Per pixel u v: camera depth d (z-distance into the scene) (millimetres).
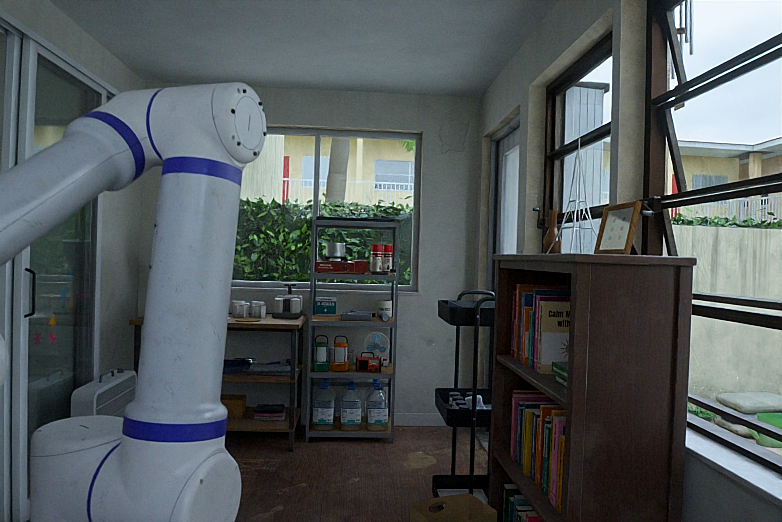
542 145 2804
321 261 3562
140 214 3748
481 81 3549
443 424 3902
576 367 1317
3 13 2018
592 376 1330
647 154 1805
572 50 2302
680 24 1864
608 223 1516
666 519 1347
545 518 1481
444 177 3899
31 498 849
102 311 3206
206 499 805
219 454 845
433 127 3890
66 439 841
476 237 3897
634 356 1337
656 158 1798
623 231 1418
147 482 784
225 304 884
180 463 797
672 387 1345
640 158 1829
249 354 3811
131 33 2895
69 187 771
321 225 3815
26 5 2333
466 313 2259
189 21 2731
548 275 2051
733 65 1405
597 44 2203
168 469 790
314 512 2518
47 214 739
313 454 3263
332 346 3852
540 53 2630
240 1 2501
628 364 1336
